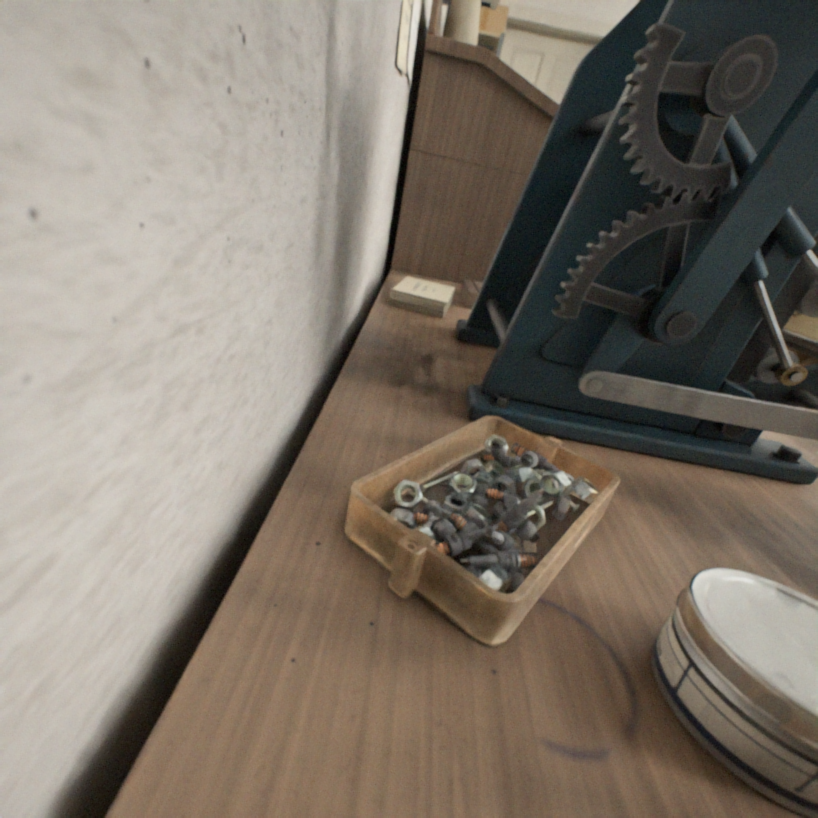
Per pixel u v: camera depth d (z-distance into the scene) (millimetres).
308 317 408
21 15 107
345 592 259
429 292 851
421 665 231
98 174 131
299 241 336
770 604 246
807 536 409
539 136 1020
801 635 232
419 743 202
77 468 143
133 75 141
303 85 292
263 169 246
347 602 254
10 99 106
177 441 202
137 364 162
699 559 351
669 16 359
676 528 380
